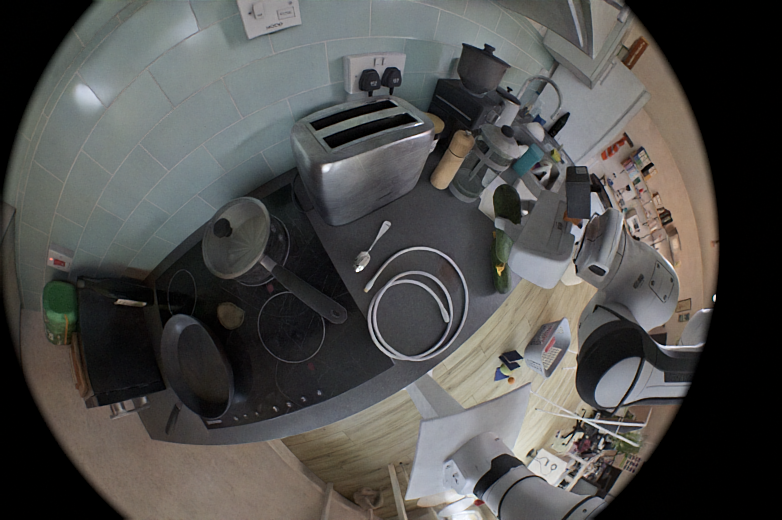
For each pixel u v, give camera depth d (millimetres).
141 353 202
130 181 150
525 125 631
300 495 385
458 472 139
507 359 943
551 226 143
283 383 278
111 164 91
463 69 312
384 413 929
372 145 225
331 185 249
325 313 231
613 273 59
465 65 297
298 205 403
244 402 253
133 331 210
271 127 306
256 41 132
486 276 355
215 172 307
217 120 217
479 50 172
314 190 269
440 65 315
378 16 157
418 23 182
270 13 87
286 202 407
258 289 340
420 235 387
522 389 232
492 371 989
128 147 108
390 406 949
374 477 670
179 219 321
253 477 338
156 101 100
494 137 241
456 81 314
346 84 287
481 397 917
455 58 295
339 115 261
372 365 296
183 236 370
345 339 312
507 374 885
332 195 271
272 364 290
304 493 422
